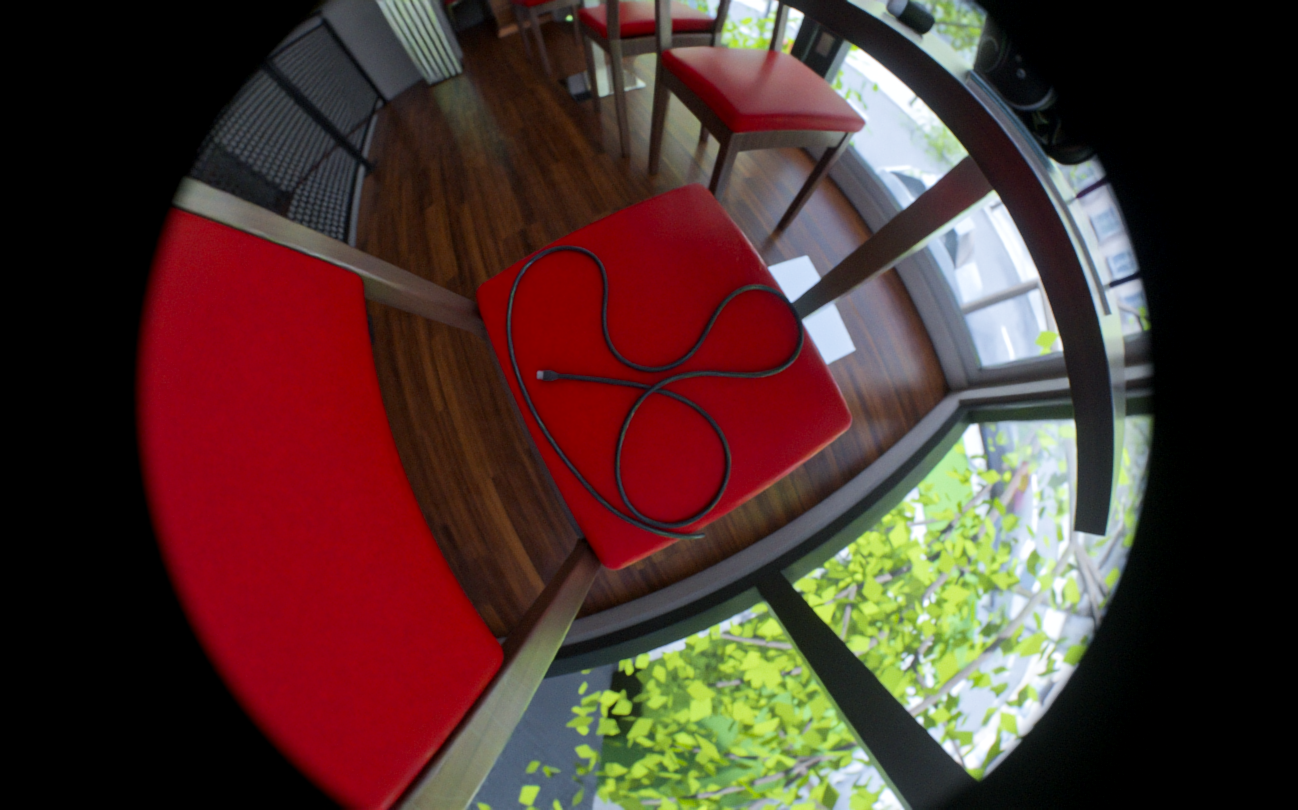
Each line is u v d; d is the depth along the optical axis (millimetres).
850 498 652
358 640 57
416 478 740
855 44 76
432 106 967
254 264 58
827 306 610
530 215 833
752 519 724
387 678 56
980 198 159
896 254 342
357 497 96
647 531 267
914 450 658
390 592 86
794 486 732
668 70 402
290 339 82
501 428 756
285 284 81
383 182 893
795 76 350
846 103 347
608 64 960
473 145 892
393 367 780
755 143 417
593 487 271
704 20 406
